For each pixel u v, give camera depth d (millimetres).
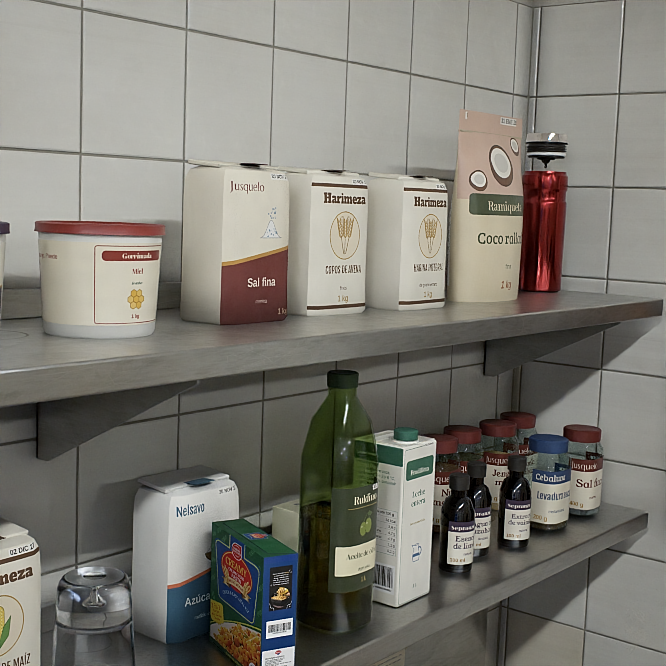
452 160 1741
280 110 1422
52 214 1163
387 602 1312
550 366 1912
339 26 1496
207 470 1248
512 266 1574
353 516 1201
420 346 1220
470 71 1757
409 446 1296
